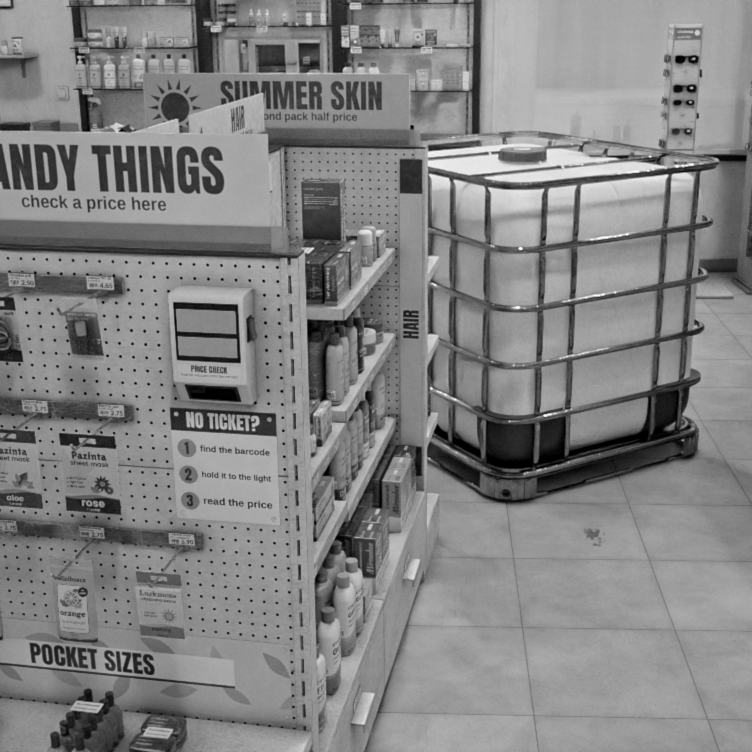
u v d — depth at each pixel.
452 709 3.127
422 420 3.625
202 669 2.313
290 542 2.190
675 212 4.413
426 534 3.793
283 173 3.453
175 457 2.179
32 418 2.212
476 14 7.292
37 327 2.151
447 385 4.573
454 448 4.592
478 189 4.256
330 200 3.100
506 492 4.466
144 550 2.255
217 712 2.338
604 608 3.626
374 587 3.058
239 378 2.042
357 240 3.089
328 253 2.939
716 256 7.833
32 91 8.053
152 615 2.130
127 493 2.223
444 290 4.412
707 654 3.371
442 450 4.621
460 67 7.446
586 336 4.349
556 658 3.359
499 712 3.112
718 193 7.702
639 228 4.341
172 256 2.059
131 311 2.106
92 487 2.096
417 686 3.231
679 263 4.493
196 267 2.057
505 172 4.384
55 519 2.271
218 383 2.053
